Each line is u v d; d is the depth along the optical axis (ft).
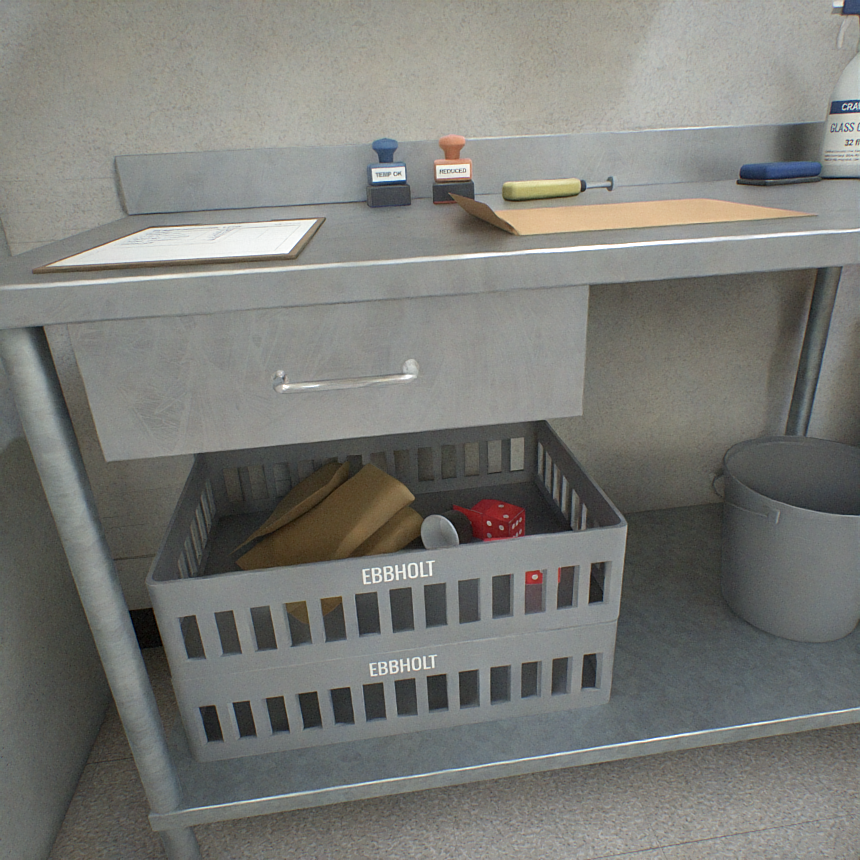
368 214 2.938
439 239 2.103
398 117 3.500
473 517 3.464
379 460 4.320
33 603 3.371
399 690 3.193
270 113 3.410
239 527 3.713
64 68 3.210
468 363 1.990
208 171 3.414
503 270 1.845
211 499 3.720
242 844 3.310
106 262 1.876
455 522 3.283
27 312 1.719
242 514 3.844
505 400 2.058
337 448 3.773
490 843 3.257
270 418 1.976
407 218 2.714
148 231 2.572
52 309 1.724
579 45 3.477
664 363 4.313
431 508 3.809
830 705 3.019
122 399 1.891
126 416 1.913
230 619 2.990
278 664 2.720
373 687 3.218
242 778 2.808
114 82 3.262
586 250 1.854
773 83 3.688
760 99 3.714
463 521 3.328
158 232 2.524
